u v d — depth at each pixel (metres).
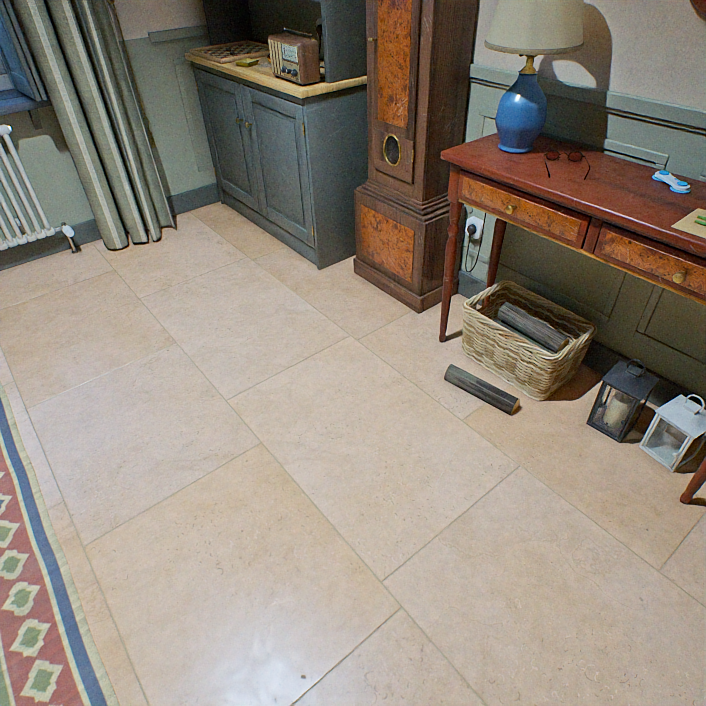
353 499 1.581
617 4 1.418
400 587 1.369
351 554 1.444
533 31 1.339
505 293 2.101
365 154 2.434
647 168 1.496
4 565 1.438
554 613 1.308
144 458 1.723
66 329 2.291
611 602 1.325
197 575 1.408
